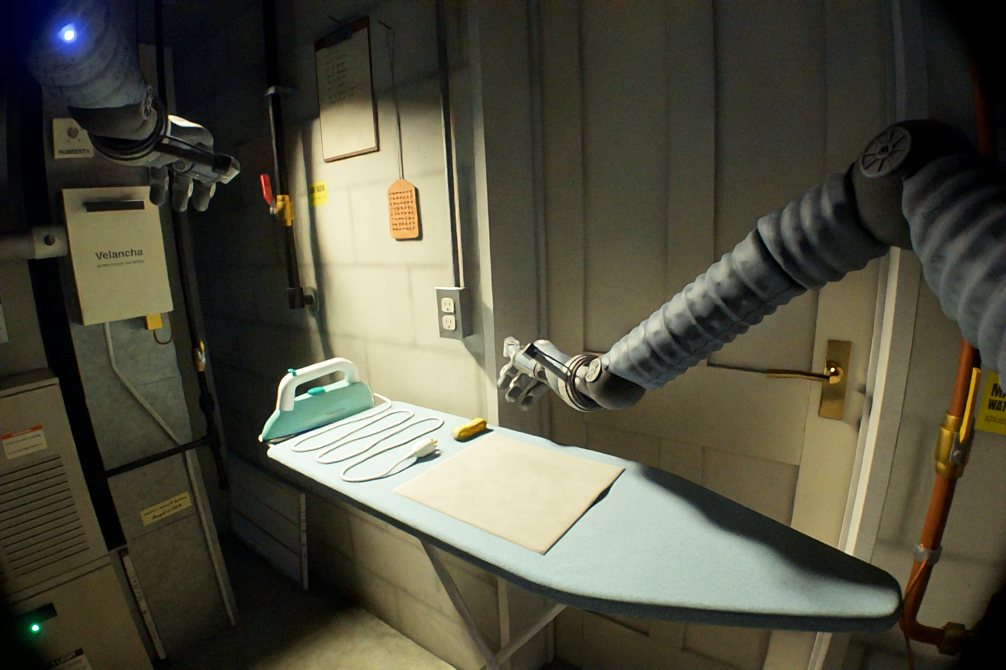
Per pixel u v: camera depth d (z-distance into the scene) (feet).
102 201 3.607
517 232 3.567
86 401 3.932
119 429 4.182
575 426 4.027
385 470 2.872
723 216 3.055
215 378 6.747
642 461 3.772
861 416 2.753
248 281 5.523
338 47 3.797
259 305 5.473
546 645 4.653
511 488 2.604
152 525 4.466
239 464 6.684
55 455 3.509
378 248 4.020
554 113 3.554
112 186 3.935
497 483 2.662
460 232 3.453
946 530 2.023
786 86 2.668
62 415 3.547
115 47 1.115
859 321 2.668
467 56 3.104
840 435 2.845
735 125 2.890
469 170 3.290
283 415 3.519
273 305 5.273
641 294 3.498
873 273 2.575
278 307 5.215
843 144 2.527
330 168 4.188
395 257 3.917
